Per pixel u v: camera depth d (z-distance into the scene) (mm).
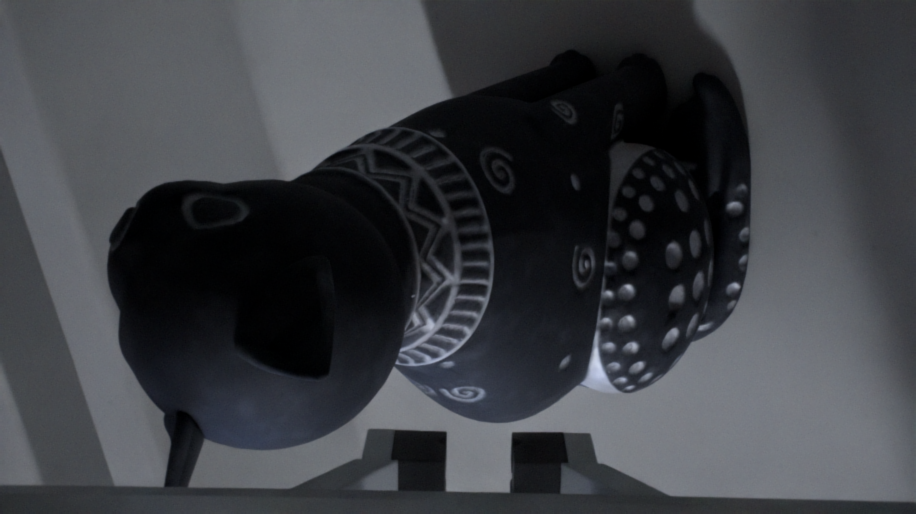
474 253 343
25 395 574
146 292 288
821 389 473
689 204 428
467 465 560
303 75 543
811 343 470
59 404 586
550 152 383
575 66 469
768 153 457
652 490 215
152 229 291
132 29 528
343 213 299
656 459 514
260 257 282
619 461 523
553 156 383
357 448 582
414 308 327
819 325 466
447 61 508
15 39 506
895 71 429
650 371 430
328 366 255
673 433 507
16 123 517
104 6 522
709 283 446
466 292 344
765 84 451
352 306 289
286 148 558
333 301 270
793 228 460
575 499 192
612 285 406
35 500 188
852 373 465
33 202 525
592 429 525
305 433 300
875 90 434
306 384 288
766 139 456
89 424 597
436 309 339
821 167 450
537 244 367
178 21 537
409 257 322
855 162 444
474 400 392
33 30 508
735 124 450
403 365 375
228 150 549
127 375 530
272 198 293
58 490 192
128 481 546
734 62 454
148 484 541
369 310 293
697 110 453
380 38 520
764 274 471
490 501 190
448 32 504
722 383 491
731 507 190
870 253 450
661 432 510
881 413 465
